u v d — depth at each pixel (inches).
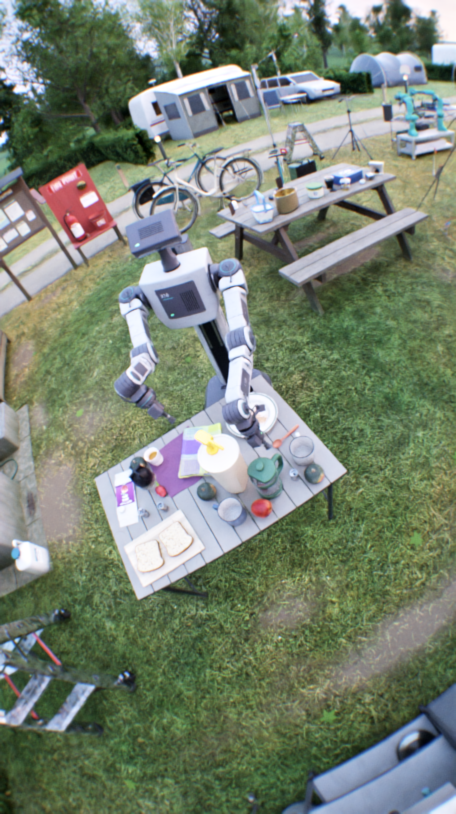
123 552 46.65
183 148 368.84
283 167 206.62
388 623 49.75
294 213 91.87
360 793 23.40
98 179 404.56
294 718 43.33
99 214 175.01
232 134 348.53
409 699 39.27
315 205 92.18
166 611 63.55
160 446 56.75
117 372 115.81
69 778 39.23
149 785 37.88
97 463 94.03
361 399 81.12
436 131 162.68
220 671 52.51
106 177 393.63
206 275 49.99
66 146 559.41
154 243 43.62
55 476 95.70
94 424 103.88
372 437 73.91
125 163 433.57
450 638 43.56
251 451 51.20
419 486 63.93
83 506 86.29
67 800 36.36
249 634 56.43
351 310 100.86
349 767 31.97
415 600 50.60
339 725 40.19
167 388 103.61
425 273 100.97
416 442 69.98
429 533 57.24
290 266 94.77
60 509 87.70
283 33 528.97
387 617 50.57
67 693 54.40
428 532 57.59
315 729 40.89
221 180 161.30
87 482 90.91
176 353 111.88
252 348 45.56
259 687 48.99
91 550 77.37
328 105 377.99
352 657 47.94
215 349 72.77
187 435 55.66
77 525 82.98
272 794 33.91
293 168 115.01
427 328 87.72
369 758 32.07
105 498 53.49
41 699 53.25
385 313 96.01
